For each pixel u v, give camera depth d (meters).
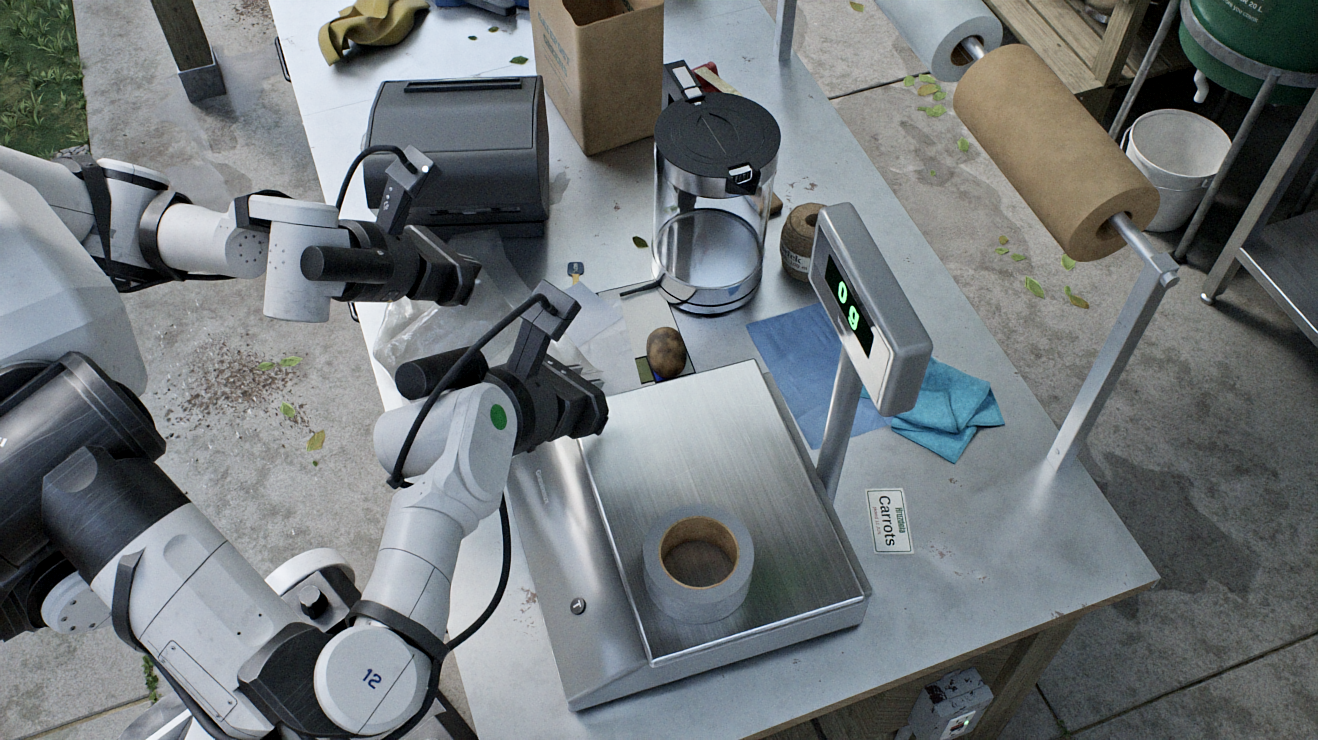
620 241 1.604
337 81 1.808
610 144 1.704
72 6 3.367
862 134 3.011
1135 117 3.045
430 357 1.037
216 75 3.062
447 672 2.148
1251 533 2.313
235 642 0.818
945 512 1.348
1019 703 1.651
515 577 1.301
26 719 2.099
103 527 0.813
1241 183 2.898
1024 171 1.189
